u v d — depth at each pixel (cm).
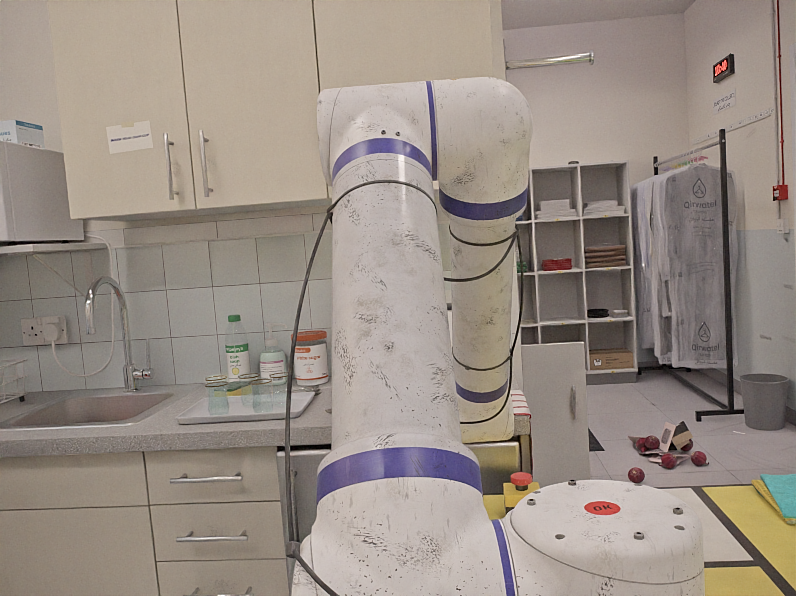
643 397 504.9
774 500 123.4
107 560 163.5
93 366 214.9
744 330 477.0
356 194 79.2
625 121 568.7
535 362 267.9
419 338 67.9
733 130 473.1
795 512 118.1
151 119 175.4
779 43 396.5
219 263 208.1
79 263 212.2
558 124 573.8
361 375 65.8
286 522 154.2
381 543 54.9
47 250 178.3
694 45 537.4
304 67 170.6
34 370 216.9
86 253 211.3
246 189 174.8
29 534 164.7
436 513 56.6
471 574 53.3
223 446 153.9
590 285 582.8
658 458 366.6
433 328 69.8
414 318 69.1
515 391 169.7
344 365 68.0
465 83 88.4
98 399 203.0
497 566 53.6
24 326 212.3
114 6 173.5
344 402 65.7
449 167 89.6
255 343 209.4
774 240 421.8
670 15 557.6
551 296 586.6
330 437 151.4
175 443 154.9
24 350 216.6
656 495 59.5
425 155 86.3
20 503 164.2
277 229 205.8
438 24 166.7
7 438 160.5
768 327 438.2
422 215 78.5
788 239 403.4
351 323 69.9
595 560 50.5
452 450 60.9
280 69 171.2
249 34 171.1
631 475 337.8
